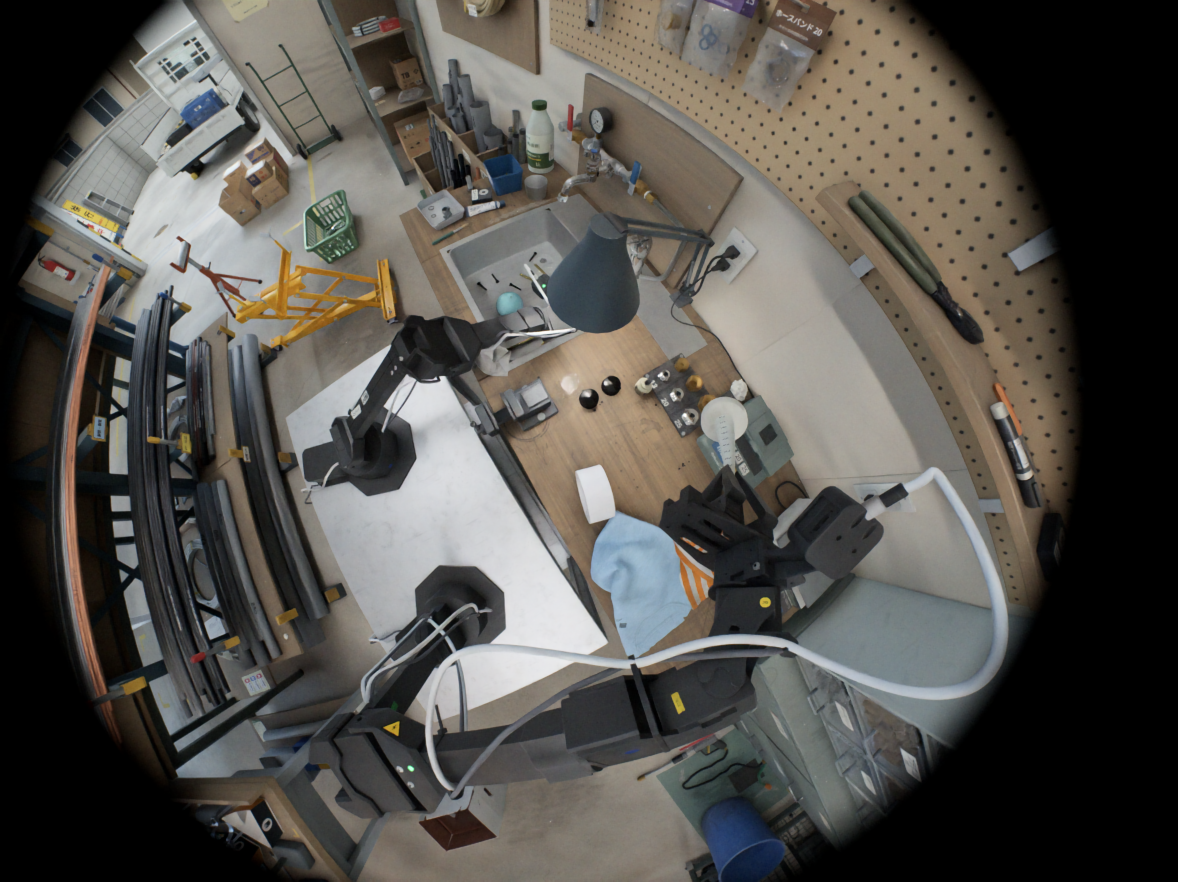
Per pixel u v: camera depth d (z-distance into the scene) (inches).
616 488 24.15
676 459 24.56
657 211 24.31
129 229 103.90
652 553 21.76
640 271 28.52
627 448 24.98
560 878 28.83
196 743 18.67
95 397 27.69
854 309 13.43
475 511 24.43
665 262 27.56
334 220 78.97
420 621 15.35
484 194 32.56
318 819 16.53
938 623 9.71
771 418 23.03
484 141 43.31
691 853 29.18
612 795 36.86
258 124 111.09
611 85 18.98
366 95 50.72
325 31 60.73
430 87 62.13
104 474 24.03
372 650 47.71
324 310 63.84
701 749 38.14
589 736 4.45
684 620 20.82
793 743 15.64
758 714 22.74
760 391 25.32
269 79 64.40
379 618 21.87
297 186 87.49
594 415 25.81
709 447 23.17
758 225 17.11
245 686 36.89
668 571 21.67
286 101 75.38
